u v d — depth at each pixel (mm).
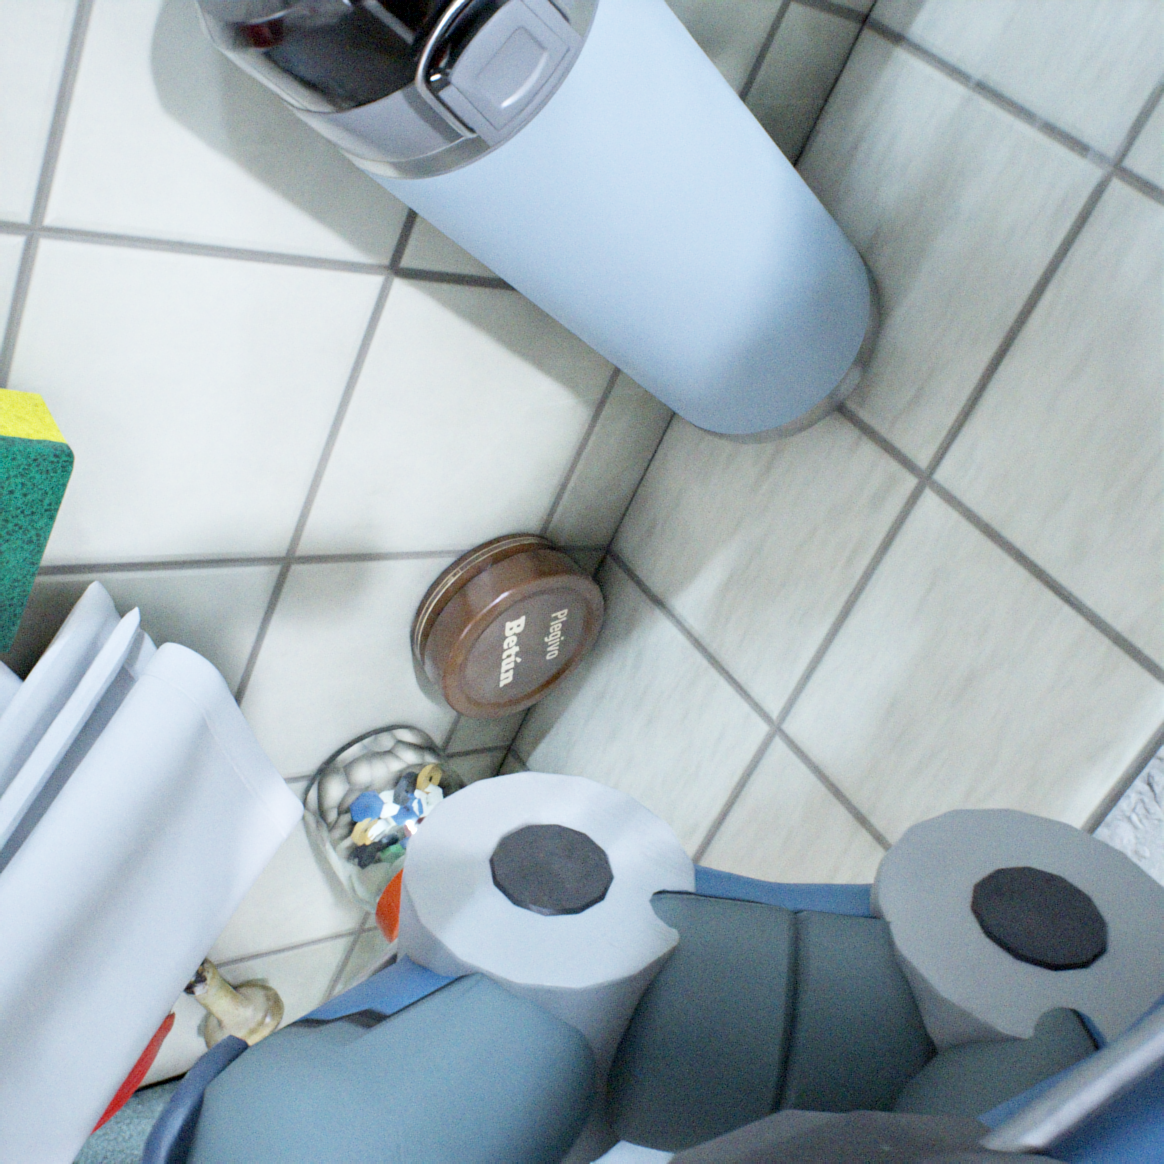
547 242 365
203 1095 108
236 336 432
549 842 125
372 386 474
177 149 384
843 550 511
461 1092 107
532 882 121
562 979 114
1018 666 463
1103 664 441
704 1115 119
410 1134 104
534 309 493
